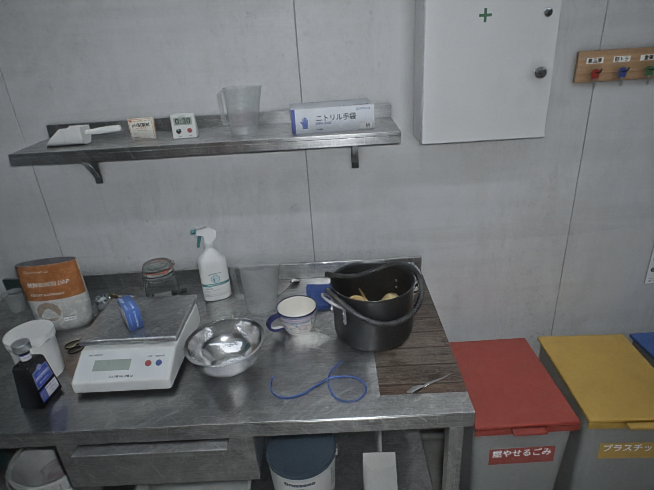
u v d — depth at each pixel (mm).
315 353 1313
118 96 1494
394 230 1695
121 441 1117
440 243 1717
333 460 1542
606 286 1798
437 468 1943
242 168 1595
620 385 1516
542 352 1745
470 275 1774
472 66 1312
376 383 1189
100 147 1352
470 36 1280
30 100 1497
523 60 1306
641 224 1689
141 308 1373
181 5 1385
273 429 1103
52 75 1466
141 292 1690
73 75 1466
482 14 1256
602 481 1527
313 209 1659
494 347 1728
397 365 1245
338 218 1674
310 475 1464
